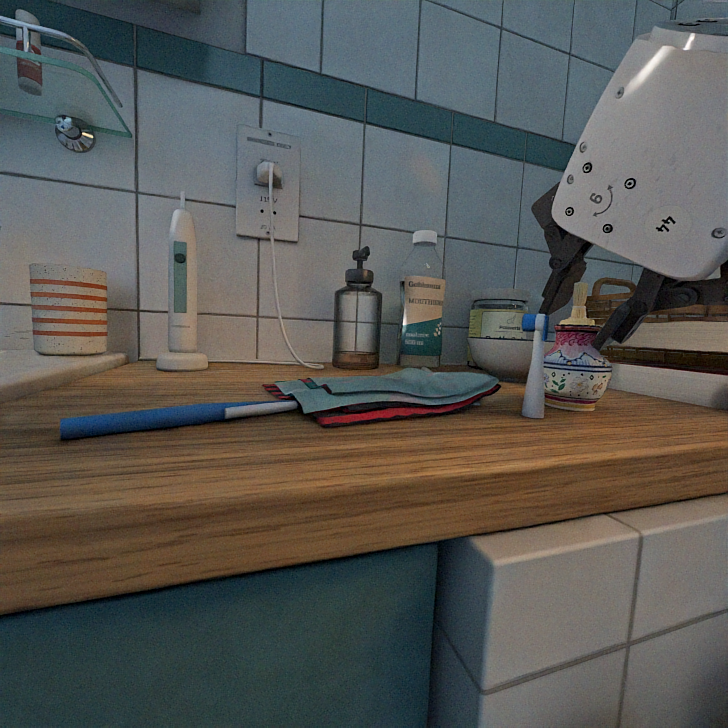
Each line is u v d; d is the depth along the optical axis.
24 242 0.413
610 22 0.647
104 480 0.115
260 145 0.472
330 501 0.122
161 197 0.453
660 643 0.167
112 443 0.150
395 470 0.135
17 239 0.411
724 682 0.188
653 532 0.157
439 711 0.164
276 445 0.157
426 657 0.156
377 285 0.555
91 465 0.127
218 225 0.476
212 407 0.187
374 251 0.548
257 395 0.266
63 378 0.284
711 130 0.155
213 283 0.481
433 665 0.170
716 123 0.153
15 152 0.402
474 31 0.565
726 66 0.143
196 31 0.453
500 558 0.133
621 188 0.194
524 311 0.520
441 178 0.572
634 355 0.521
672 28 0.151
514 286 0.640
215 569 0.112
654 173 0.178
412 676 0.155
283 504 0.117
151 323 0.462
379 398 0.216
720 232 0.175
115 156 0.432
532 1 0.592
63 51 0.407
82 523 0.099
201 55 0.450
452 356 0.611
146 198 0.447
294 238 0.498
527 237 0.636
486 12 0.568
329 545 0.123
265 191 0.480
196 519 0.108
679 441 0.192
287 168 0.486
